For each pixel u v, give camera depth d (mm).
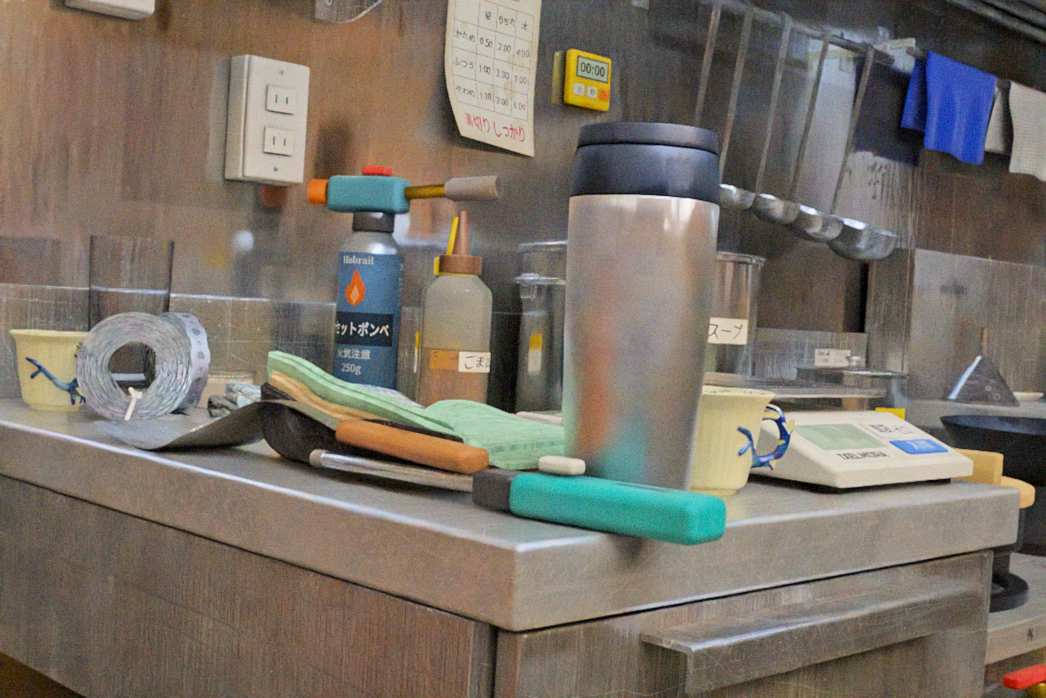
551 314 1453
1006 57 2530
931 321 2175
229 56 1359
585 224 713
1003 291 2347
